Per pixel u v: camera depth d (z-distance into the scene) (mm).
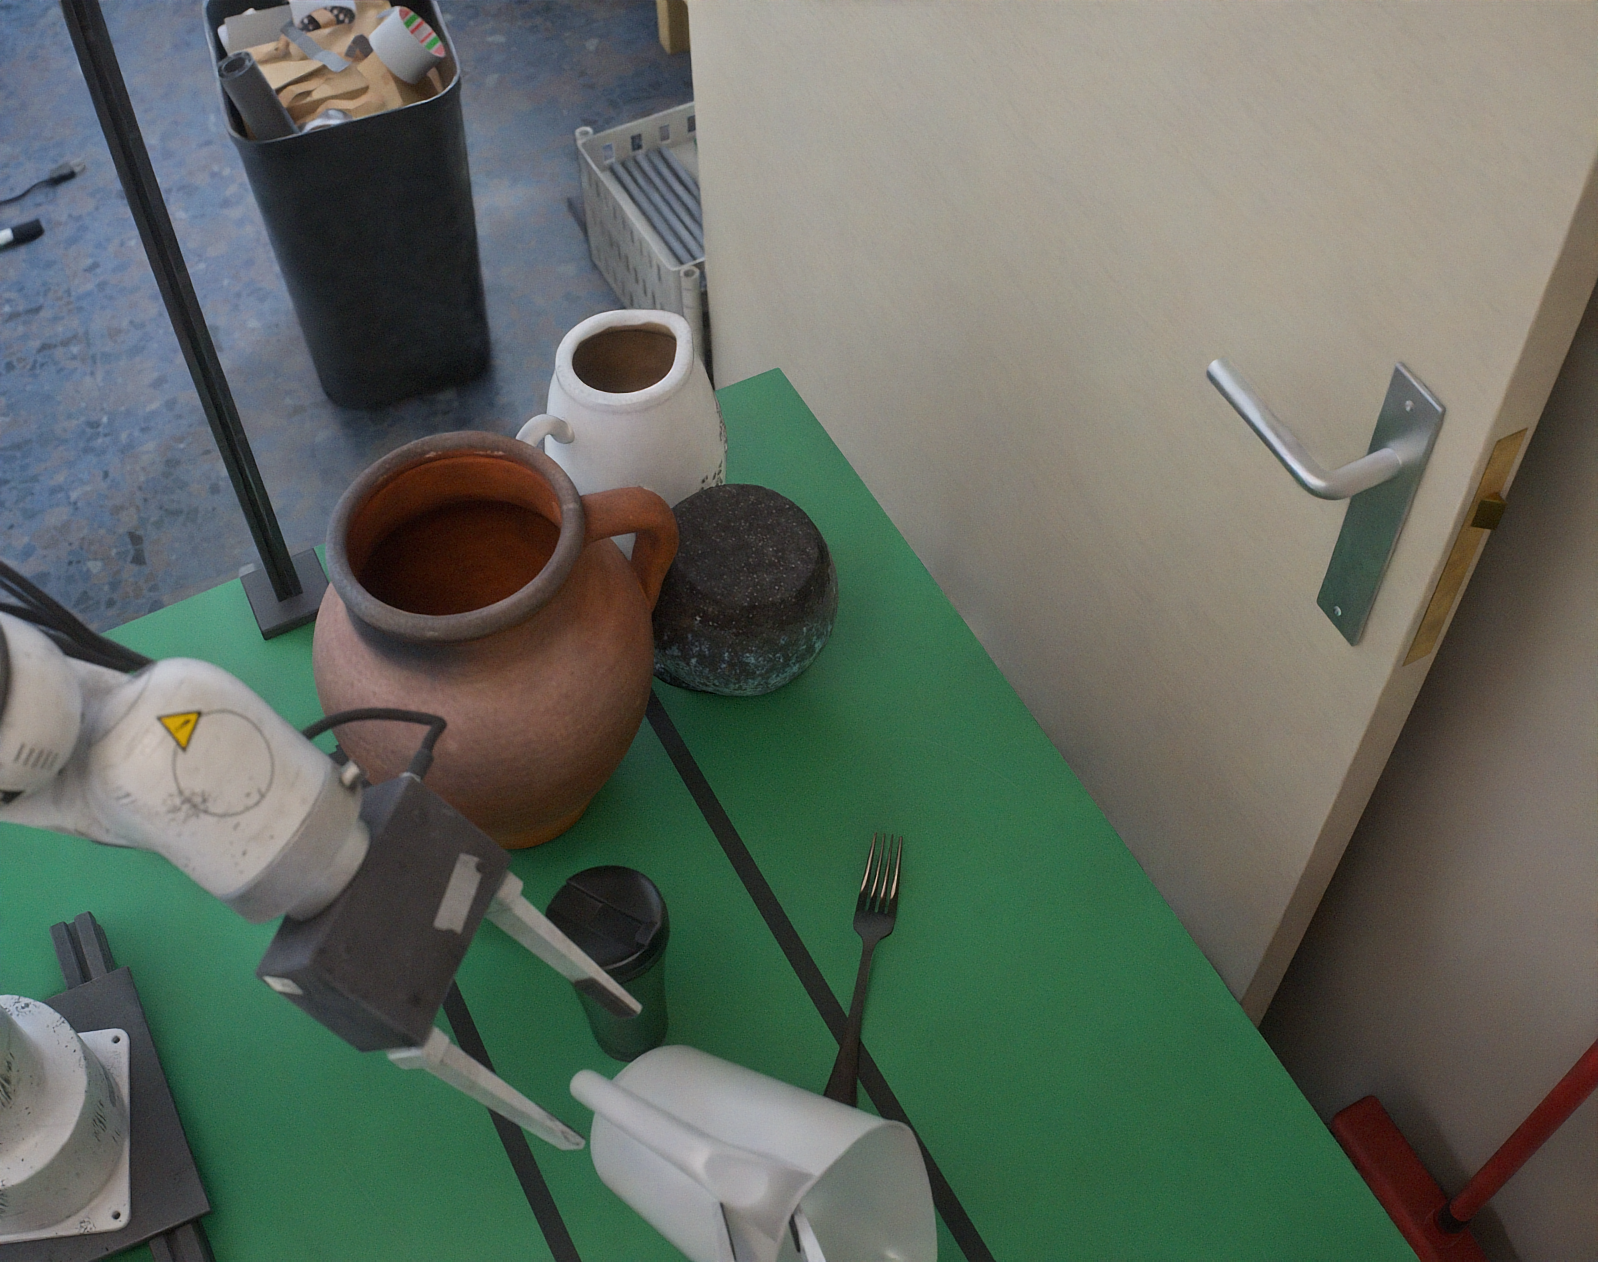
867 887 1131
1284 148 936
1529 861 1196
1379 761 1139
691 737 1209
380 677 982
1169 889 1463
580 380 1159
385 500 1017
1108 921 1120
